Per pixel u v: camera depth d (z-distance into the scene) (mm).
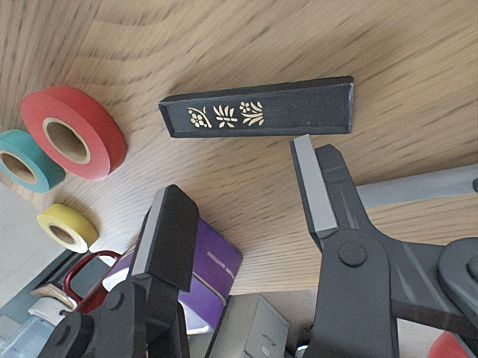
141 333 66
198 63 130
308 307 1681
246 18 110
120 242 296
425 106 106
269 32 110
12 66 180
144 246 84
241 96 121
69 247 313
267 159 150
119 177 216
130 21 129
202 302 176
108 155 174
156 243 83
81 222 283
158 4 119
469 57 93
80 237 281
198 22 118
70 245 307
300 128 121
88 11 134
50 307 1207
